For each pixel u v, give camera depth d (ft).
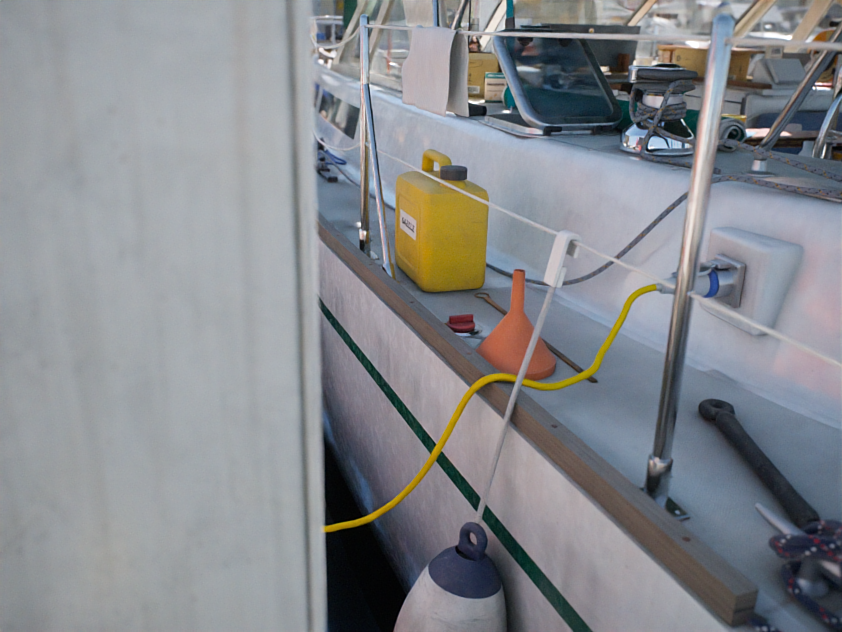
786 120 5.218
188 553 1.834
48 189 1.485
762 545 3.333
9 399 1.593
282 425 1.797
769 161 6.090
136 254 1.573
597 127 7.213
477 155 7.806
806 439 4.208
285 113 1.569
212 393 1.720
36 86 1.422
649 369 5.025
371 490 7.349
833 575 2.922
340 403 7.844
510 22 8.237
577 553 3.765
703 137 2.994
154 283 1.603
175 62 1.477
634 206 5.826
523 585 4.345
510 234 7.142
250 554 1.886
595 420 4.358
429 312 5.491
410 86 5.626
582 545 3.714
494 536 4.623
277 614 1.967
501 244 7.253
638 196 5.802
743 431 4.081
